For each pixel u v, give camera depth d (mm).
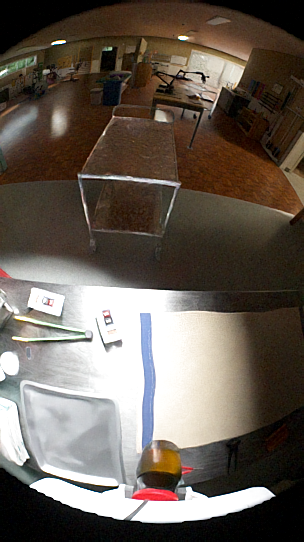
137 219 1431
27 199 1620
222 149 2821
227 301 576
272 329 548
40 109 2948
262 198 2344
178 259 1617
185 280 1538
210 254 1705
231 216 2006
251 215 2099
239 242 1848
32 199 1631
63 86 4429
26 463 168
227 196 2165
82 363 416
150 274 1506
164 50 5611
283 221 2219
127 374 427
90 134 2381
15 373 345
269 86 2625
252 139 3583
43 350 405
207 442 346
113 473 253
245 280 1650
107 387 400
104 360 433
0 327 382
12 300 441
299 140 2388
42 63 4444
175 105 1935
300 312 598
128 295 528
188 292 566
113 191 1529
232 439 353
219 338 509
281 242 2008
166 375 438
